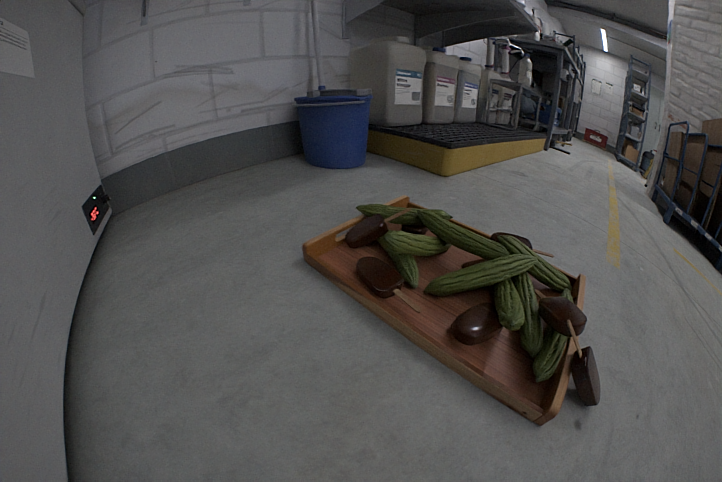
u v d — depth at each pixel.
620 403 0.186
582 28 1.967
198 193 0.762
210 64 0.669
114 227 0.595
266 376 0.272
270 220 0.584
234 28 0.635
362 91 0.720
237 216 0.606
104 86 0.421
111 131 0.534
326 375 0.278
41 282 0.158
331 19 0.831
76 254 0.304
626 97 2.179
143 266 0.435
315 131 0.828
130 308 0.336
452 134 0.916
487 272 0.335
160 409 0.212
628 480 0.086
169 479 0.144
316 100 0.739
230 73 0.736
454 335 0.297
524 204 0.685
